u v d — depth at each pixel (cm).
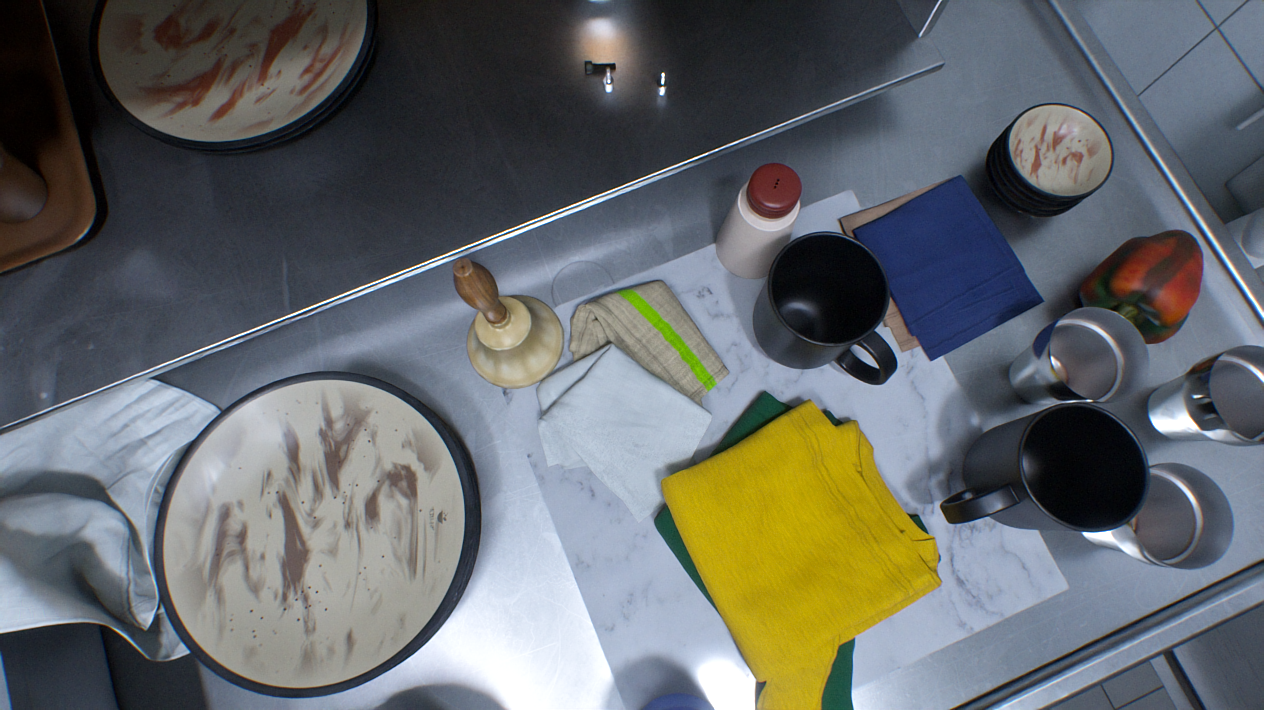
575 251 59.5
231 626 48.3
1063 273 58.9
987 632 52.2
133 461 55.2
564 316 58.0
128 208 54.9
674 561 53.3
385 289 58.8
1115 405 56.2
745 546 50.1
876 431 55.6
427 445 50.9
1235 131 73.7
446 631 52.4
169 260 53.9
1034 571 53.1
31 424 55.9
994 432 50.0
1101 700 130.3
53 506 48.0
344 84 53.5
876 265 47.7
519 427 55.8
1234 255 57.5
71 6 59.3
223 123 54.2
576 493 54.6
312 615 49.3
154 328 52.6
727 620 49.6
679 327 55.5
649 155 55.8
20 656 43.6
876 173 61.1
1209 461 55.1
